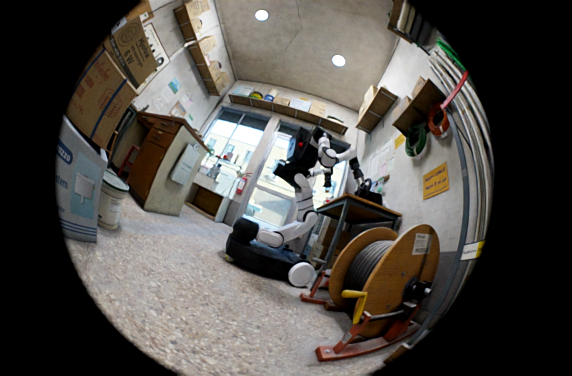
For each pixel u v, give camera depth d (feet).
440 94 1.452
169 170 3.729
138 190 3.061
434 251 1.030
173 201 4.261
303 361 0.500
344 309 1.850
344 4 2.867
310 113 9.641
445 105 0.778
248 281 2.485
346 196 3.447
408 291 0.866
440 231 1.394
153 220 2.854
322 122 9.986
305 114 9.947
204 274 1.992
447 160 1.602
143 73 0.941
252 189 9.344
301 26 5.673
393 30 2.146
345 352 0.513
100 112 0.519
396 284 1.017
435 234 1.118
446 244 1.045
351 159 3.687
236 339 0.760
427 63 1.641
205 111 10.485
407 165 3.504
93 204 0.624
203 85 8.793
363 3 2.114
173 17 2.639
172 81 6.041
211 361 0.297
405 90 3.715
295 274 3.029
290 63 9.116
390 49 4.222
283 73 10.329
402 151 3.950
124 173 4.664
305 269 3.115
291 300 2.141
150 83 4.633
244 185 9.134
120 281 0.528
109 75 0.403
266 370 0.338
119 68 0.513
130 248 1.212
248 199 9.172
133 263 0.996
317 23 5.069
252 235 3.560
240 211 8.973
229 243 3.156
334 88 9.816
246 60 9.885
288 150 4.659
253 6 4.570
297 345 0.818
